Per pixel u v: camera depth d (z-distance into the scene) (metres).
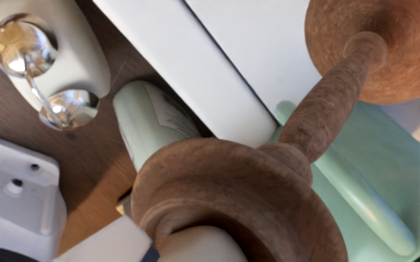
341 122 0.124
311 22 0.197
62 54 0.328
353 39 0.168
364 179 0.223
